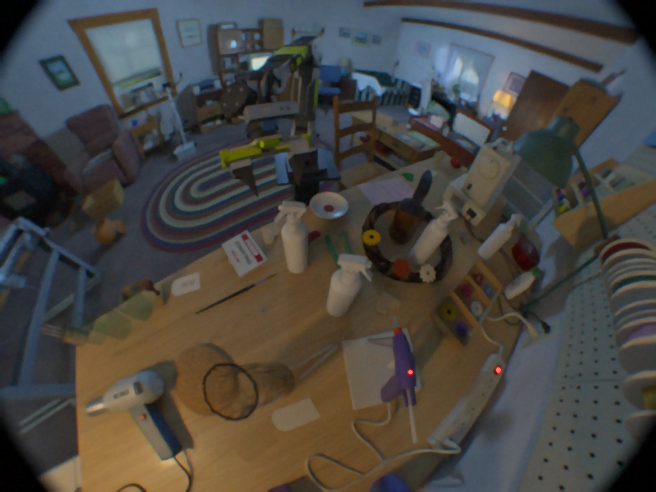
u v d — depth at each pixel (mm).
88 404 160
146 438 185
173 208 1577
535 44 1441
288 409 289
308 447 243
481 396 269
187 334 350
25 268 850
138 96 1578
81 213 1441
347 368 346
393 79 4052
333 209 600
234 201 1670
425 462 215
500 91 2305
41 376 470
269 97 319
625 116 321
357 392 315
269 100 323
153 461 163
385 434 263
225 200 1674
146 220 1462
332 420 283
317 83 490
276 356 355
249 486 177
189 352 320
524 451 127
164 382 248
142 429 175
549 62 1461
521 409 193
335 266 495
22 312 631
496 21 1439
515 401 221
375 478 202
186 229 1442
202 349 331
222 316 391
